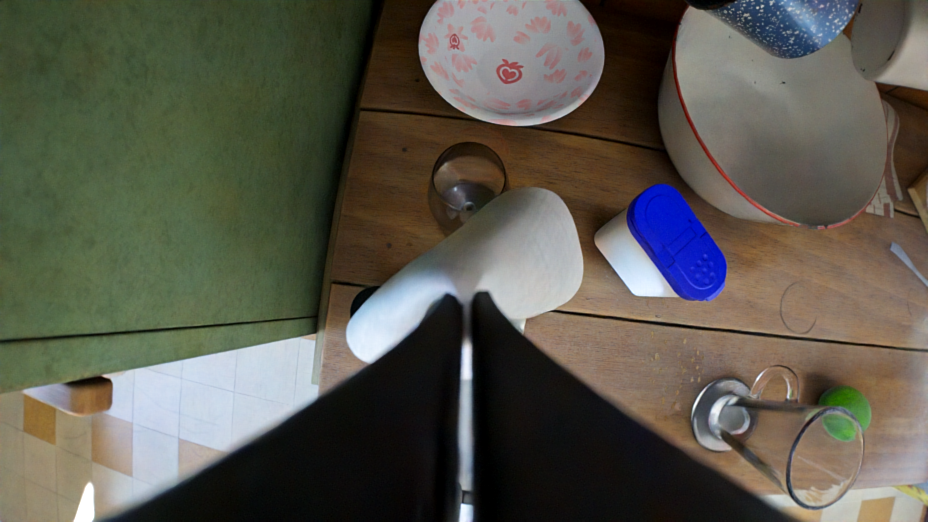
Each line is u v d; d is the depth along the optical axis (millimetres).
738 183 398
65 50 106
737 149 404
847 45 291
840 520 1193
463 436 383
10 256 100
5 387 99
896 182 387
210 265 227
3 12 80
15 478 1229
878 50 206
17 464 1234
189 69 176
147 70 149
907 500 1190
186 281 205
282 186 309
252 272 281
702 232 279
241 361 1265
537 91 396
